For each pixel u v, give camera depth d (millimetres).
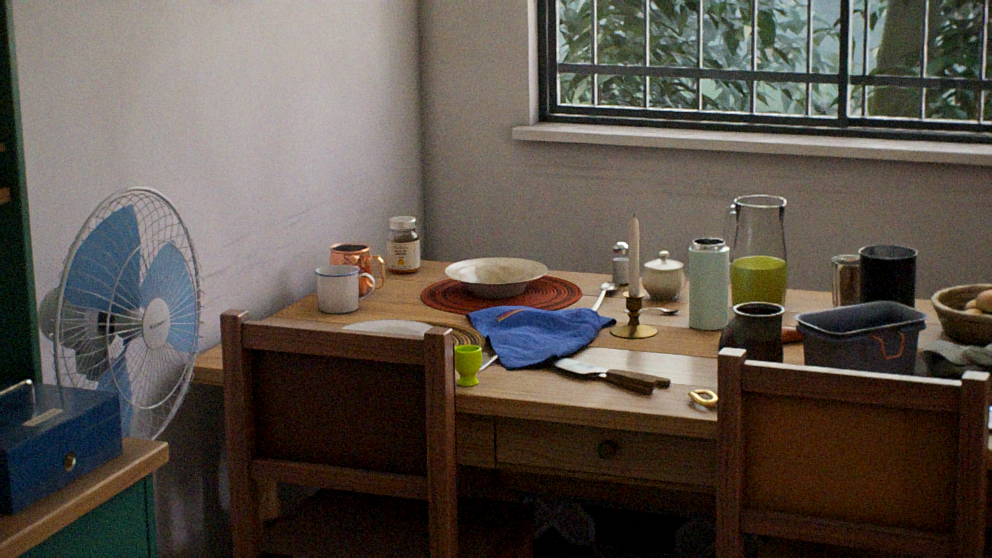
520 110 4547
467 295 4049
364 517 3757
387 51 4440
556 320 3774
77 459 2658
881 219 4300
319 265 4204
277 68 3961
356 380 3420
